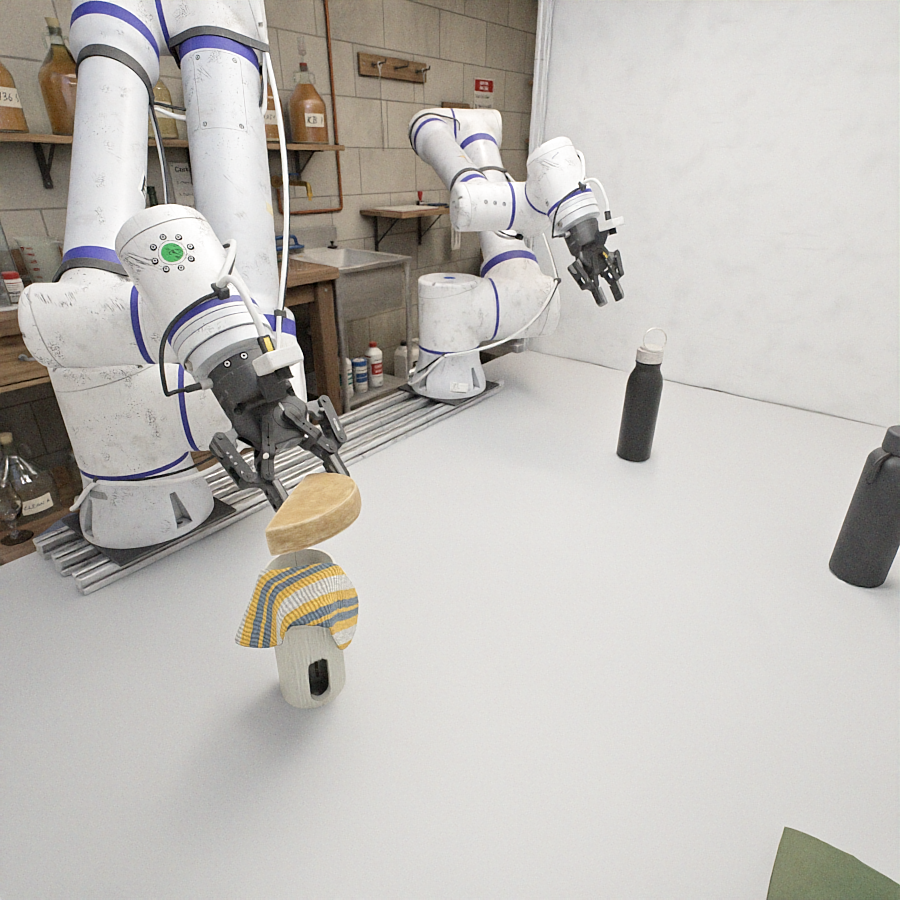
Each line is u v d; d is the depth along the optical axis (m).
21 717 0.713
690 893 0.553
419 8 3.262
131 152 0.817
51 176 2.195
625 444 1.292
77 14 0.865
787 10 1.333
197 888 0.552
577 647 0.813
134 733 0.692
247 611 0.656
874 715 0.728
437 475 1.238
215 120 0.915
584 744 0.682
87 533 0.956
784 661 0.799
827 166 1.378
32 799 0.626
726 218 1.534
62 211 2.249
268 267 0.950
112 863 0.572
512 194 1.306
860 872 0.550
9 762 0.663
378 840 0.588
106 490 0.921
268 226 0.959
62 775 0.649
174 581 0.929
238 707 0.723
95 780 0.643
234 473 0.599
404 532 1.052
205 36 0.914
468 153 1.695
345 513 0.556
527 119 4.275
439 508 1.123
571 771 0.653
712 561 0.988
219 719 0.708
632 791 0.635
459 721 0.707
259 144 0.954
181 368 0.897
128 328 0.706
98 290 0.709
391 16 3.136
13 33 2.020
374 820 0.604
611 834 0.596
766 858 0.581
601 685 0.757
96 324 0.699
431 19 3.347
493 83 3.885
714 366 1.683
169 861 0.572
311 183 3.034
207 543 1.018
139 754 0.669
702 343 1.676
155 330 0.713
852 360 1.479
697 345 1.686
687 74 1.481
